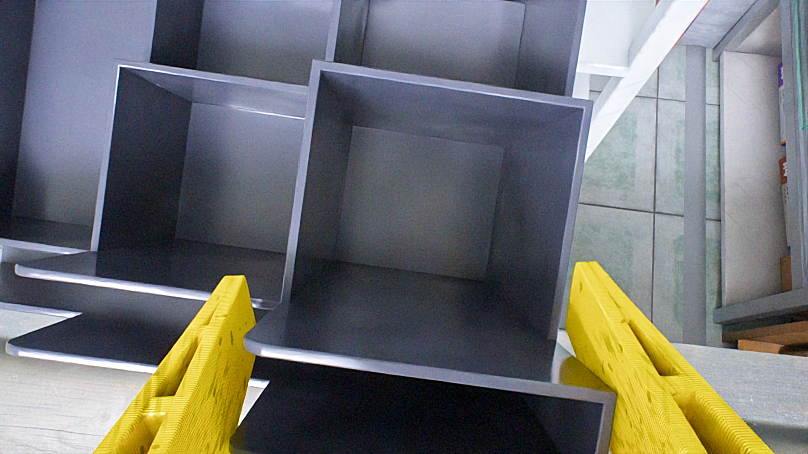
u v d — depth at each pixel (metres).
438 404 0.117
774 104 1.307
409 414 0.109
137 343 0.129
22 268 0.115
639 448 0.079
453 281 0.189
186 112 0.193
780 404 0.408
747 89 1.320
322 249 0.161
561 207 0.121
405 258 0.200
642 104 1.369
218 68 0.196
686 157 1.325
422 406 0.114
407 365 0.085
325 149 0.138
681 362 0.079
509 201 0.177
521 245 0.153
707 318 1.222
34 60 0.195
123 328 0.139
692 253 1.256
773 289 1.188
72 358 0.116
